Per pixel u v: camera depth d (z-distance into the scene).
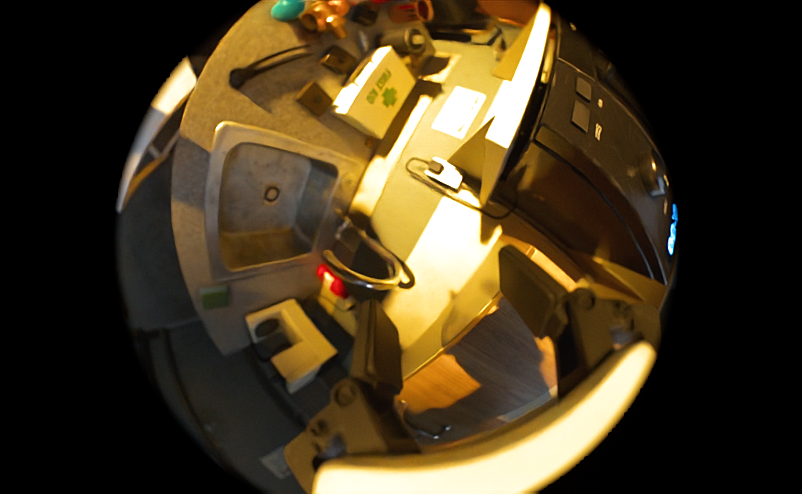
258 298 0.458
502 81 0.301
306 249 0.592
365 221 0.605
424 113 0.452
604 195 0.064
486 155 0.117
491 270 0.280
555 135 0.069
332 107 0.314
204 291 0.239
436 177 0.427
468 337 0.188
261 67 0.118
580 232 0.162
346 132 0.407
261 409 0.574
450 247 0.481
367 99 0.309
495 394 0.170
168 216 0.339
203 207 0.191
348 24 0.140
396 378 0.057
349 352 0.786
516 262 0.058
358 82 0.270
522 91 0.066
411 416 0.259
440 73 0.384
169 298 0.406
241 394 0.563
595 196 0.077
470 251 0.454
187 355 0.395
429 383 0.225
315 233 0.581
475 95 0.360
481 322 0.179
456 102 0.395
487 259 0.380
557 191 0.136
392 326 0.083
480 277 0.333
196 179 0.149
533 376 0.141
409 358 0.393
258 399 0.633
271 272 0.466
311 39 0.132
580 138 0.054
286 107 0.231
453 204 0.460
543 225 0.304
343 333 0.778
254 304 0.449
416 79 0.427
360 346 0.054
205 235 0.219
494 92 0.328
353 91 0.280
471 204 0.413
